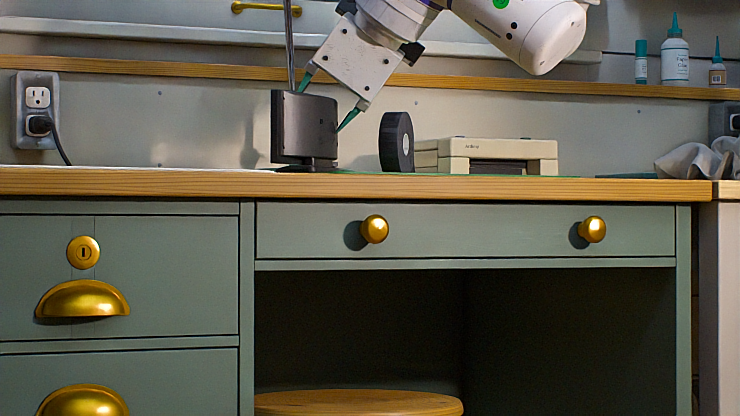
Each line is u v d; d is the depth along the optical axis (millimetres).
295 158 2014
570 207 2052
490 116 2626
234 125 2436
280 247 1882
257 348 2480
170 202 1827
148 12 2487
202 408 1839
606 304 2265
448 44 2645
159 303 1819
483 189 1970
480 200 2042
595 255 2068
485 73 2701
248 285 1865
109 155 2353
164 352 1820
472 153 2314
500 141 2335
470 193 1962
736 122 2764
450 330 2624
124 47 2435
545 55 1911
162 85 2388
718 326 2145
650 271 2173
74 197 1779
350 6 2093
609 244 2077
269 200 1877
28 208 1758
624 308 2226
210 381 1843
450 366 2623
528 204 2026
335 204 1913
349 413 1942
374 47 2008
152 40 2444
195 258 1837
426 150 2366
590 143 2707
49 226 1766
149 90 2380
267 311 2488
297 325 2509
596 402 2286
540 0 1909
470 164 2358
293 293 2507
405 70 2637
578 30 1946
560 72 2764
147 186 1788
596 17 2810
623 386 2227
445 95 2591
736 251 2157
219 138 2426
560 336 2371
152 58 2453
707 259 2166
